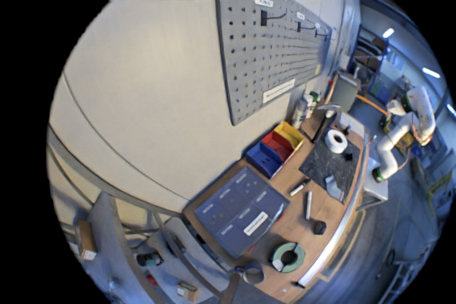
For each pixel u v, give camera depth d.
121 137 0.148
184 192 0.431
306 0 0.185
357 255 0.734
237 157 0.613
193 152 0.359
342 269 0.678
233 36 0.191
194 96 0.251
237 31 0.185
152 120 0.199
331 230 0.408
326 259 0.325
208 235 0.419
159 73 0.153
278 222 0.458
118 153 0.155
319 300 0.450
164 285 0.199
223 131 0.415
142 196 0.259
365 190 0.657
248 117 0.445
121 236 0.091
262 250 0.387
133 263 0.068
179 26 0.110
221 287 0.260
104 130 0.105
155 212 0.286
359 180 0.537
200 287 0.245
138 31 0.060
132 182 0.212
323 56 0.614
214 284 0.266
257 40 0.238
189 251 0.350
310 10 0.244
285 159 0.632
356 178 0.550
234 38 0.196
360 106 2.682
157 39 0.101
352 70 3.592
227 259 0.360
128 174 0.194
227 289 0.198
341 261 0.757
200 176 0.461
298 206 0.494
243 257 0.368
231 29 0.173
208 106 0.303
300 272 0.308
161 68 0.149
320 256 0.339
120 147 0.154
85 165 0.071
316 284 0.637
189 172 0.395
